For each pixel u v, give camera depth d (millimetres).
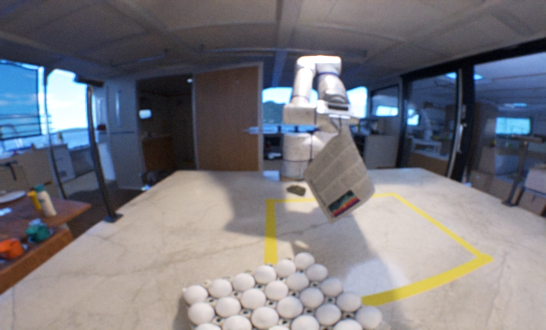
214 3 840
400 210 665
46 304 146
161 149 3126
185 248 447
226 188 933
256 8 942
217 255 434
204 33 1265
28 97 920
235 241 503
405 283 305
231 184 995
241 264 406
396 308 243
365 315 202
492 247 333
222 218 634
